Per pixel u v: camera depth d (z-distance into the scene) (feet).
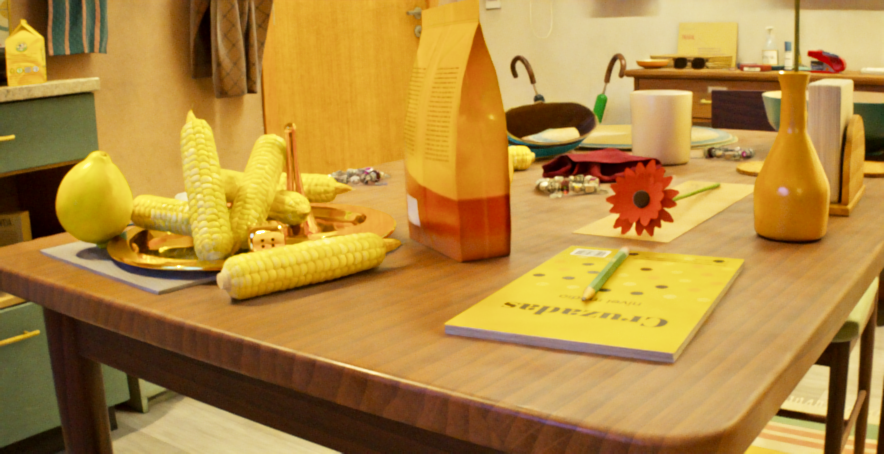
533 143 3.793
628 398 1.334
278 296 1.962
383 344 1.628
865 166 3.378
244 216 2.268
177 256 2.313
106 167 2.378
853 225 2.429
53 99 6.110
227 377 2.076
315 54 10.337
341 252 2.049
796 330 1.588
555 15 11.551
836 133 2.556
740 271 2.001
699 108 9.267
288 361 1.618
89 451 2.596
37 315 6.163
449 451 1.687
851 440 6.241
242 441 6.832
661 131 3.606
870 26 9.133
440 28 2.295
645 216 2.390
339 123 10.788
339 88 10.725
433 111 2.211
